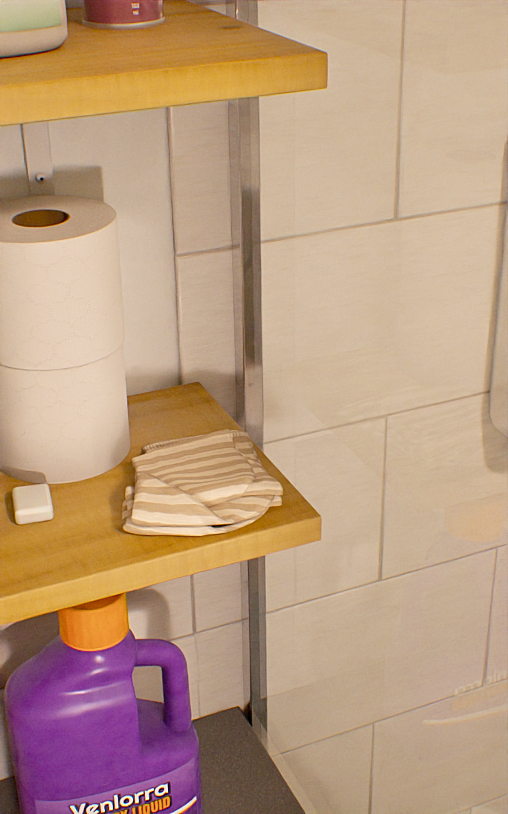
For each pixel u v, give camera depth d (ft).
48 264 2.666
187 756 3.369
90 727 3.155
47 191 3.007
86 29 2.554
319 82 2.300
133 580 2.644
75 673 3.129
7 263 2.669
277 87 2.268
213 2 2.990
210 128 3.128
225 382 3.498
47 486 2.857
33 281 2.680
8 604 2.535
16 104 2.080
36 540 2.719
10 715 3.167
